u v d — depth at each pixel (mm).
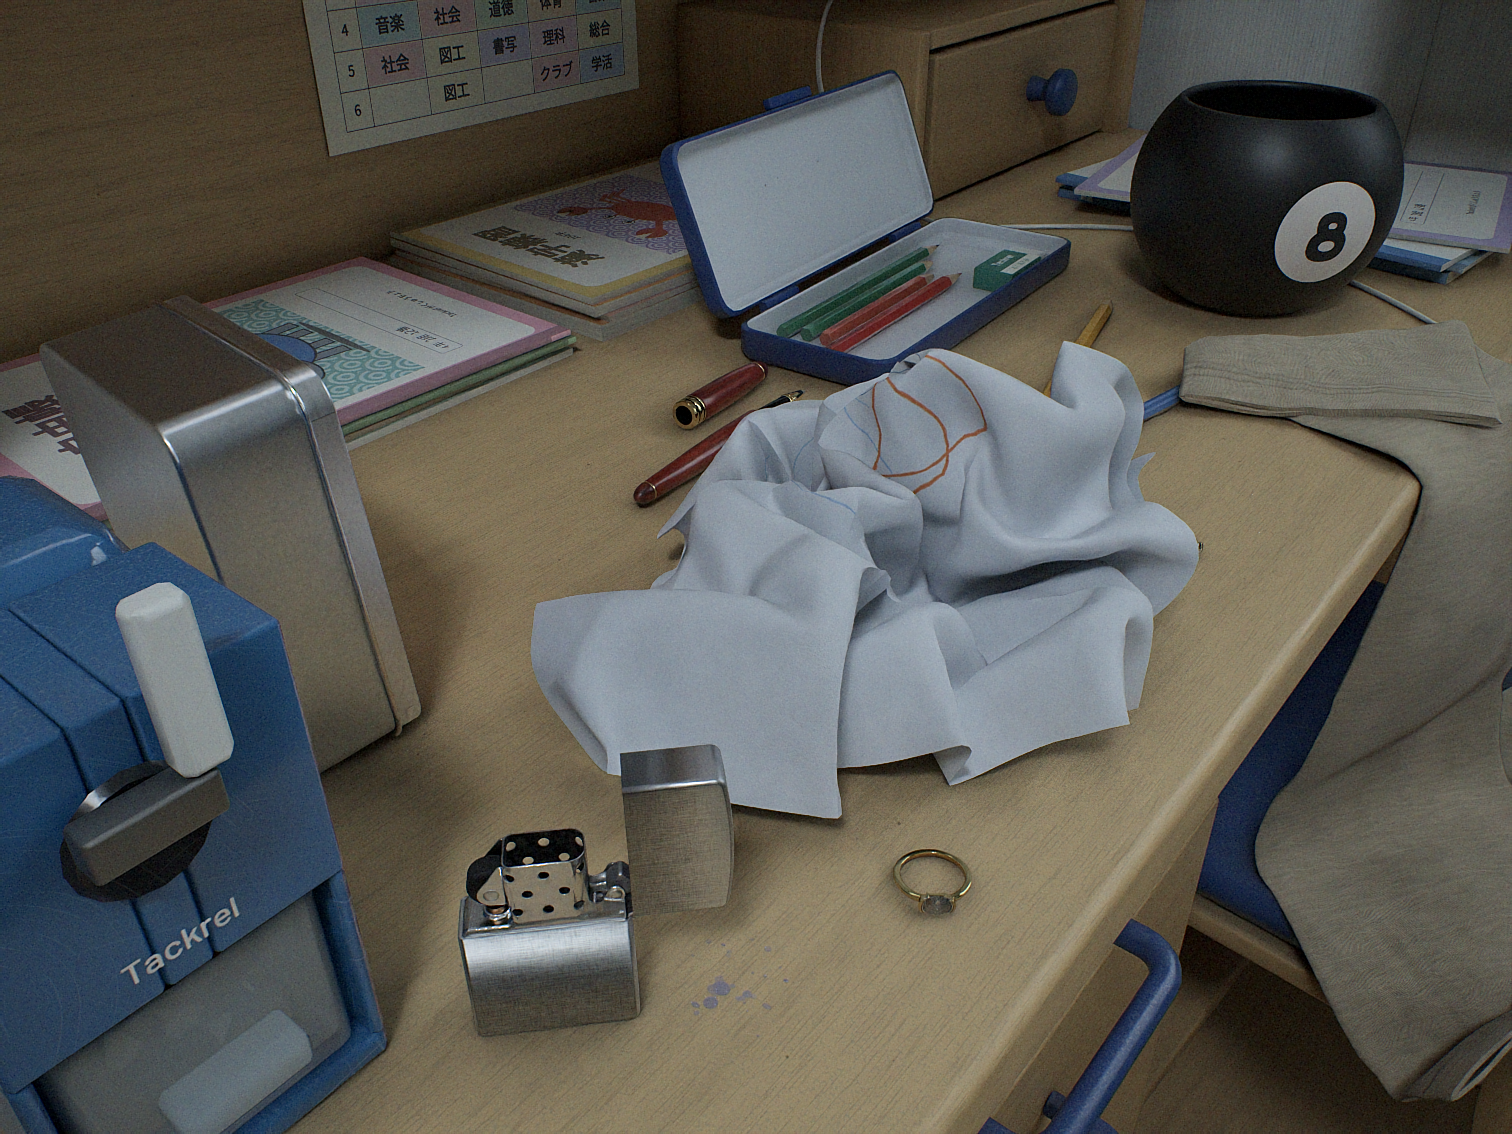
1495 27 851
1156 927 513
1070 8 904
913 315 660
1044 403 379
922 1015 292
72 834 196
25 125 584
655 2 866
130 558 239
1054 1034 432
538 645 367
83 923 210
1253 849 700
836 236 700
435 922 317
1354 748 617
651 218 753
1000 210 831
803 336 631
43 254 609
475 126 783
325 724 351
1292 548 465
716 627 336
